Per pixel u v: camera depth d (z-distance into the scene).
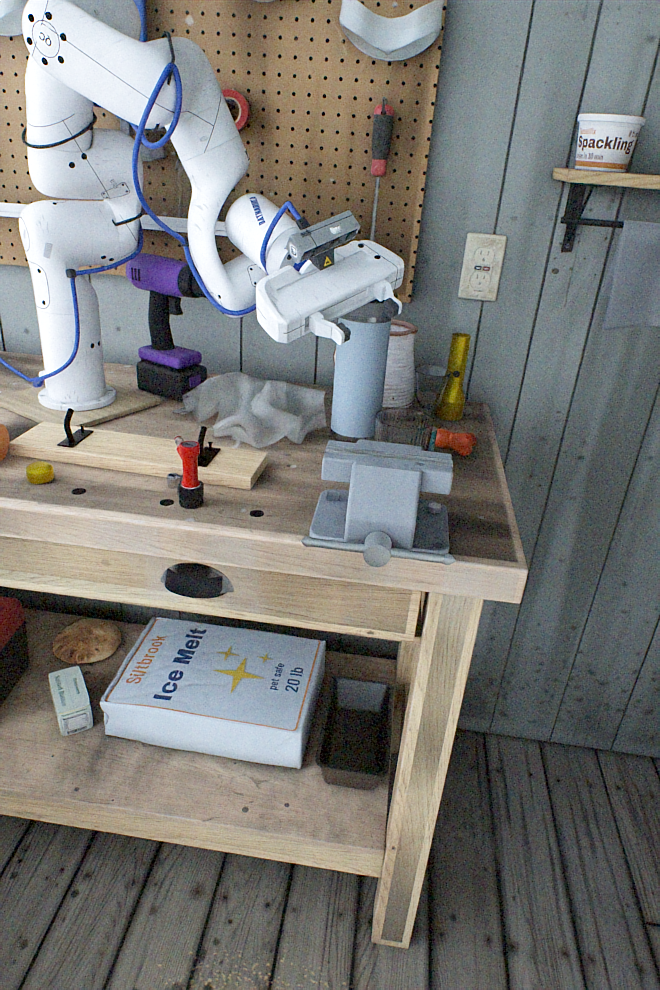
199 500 0.863
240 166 0.868
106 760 1.270
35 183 0.950
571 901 1.341
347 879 1.350
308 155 1.141
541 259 1.190
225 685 1.317
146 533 0.834
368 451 0.754
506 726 1.698
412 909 1.184
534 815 1.512
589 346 1.248
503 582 0.800
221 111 0.838
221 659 1.381
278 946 1.229
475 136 1.117
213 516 0.851
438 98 1.099
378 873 1.186
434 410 1.255
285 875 1.349
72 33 0.742
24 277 1.327
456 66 1.076
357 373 1.012
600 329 1.232
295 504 0.894
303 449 1.056
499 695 1.653
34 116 0.883
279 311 0.781
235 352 1.341
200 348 1.347
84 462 0.950
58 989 1.143
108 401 1.137
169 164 1.176
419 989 1.182
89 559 0.935
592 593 1.488
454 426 1.190
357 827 1.182
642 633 1.519
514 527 0.879
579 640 1.555
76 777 1.233
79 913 1.256
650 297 1.082
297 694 1.310
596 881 1.383
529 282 1.210
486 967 1.221
